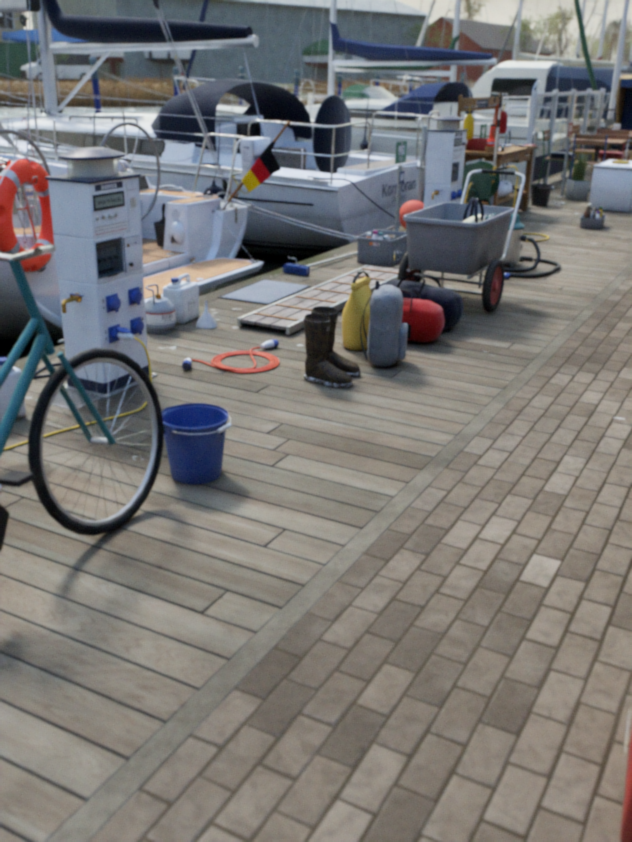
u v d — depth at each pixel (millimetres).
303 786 2037
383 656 2498
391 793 2023
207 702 2300
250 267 7889
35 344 2765
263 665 2449
